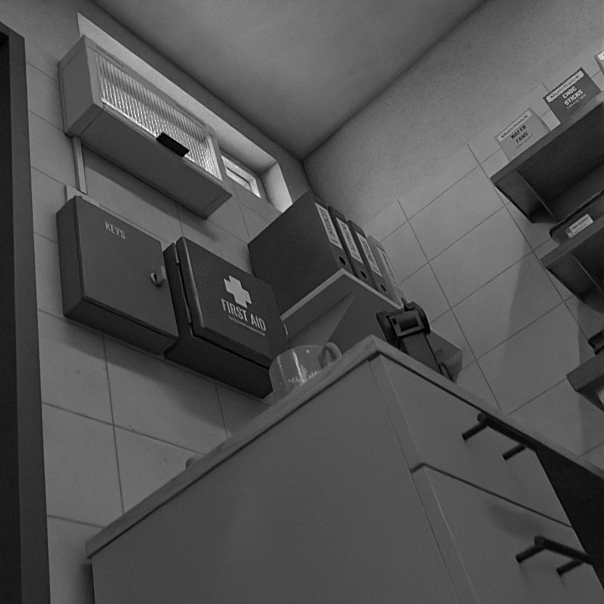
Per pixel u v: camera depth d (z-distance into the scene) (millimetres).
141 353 1550
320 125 3043
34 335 1342
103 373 1424
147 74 2520
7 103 1737
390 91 2965
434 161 2686
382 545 824
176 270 1689
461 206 2535
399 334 1545
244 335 1671
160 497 1070
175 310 1637
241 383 1736
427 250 2558
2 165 1621
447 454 900
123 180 1915
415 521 810
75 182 1739
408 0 2735
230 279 1775
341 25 2740
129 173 1960
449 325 2392
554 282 2215
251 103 2886
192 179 2022
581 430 2007
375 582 813
